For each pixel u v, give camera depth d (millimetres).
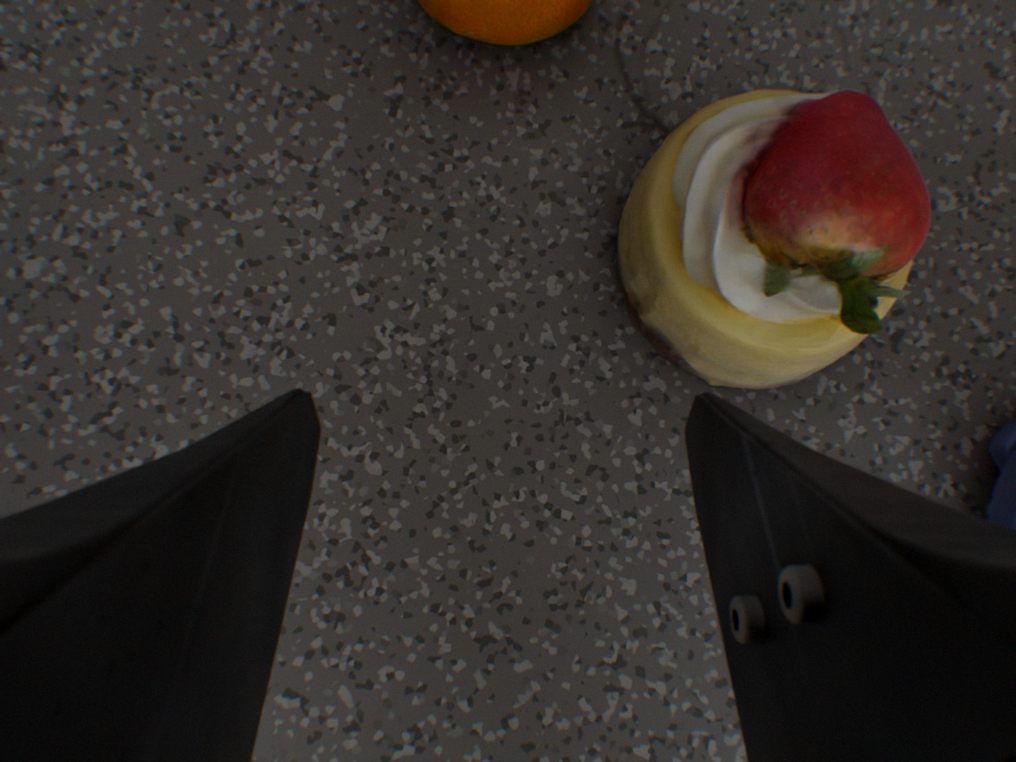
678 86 274
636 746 236
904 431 260
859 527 83
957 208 276
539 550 243
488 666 236
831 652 90
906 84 282
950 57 286
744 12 281
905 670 74
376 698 232
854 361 263
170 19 261
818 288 214
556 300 257
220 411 241
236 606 109
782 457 105
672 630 243
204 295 247
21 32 256
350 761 228
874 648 80
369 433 244
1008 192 279
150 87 257
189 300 246
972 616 65
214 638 102
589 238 262
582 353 255
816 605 91
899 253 203
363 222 255
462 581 239
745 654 119
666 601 244
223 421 241
